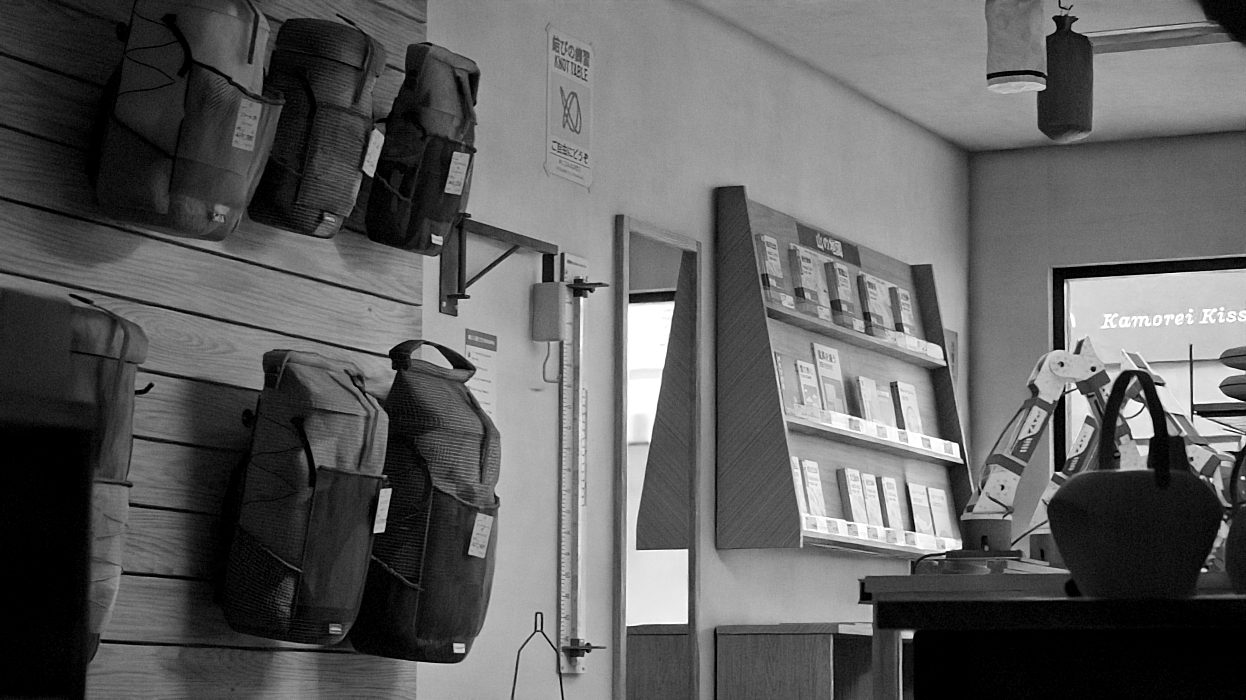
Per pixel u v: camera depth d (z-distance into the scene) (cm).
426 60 609.5
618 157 740.4
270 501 555.4
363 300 618.4
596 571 718.3
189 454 557.0
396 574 591.0
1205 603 283.3
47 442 227.3
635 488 737.8
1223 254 949.8
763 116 828.2
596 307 725.0
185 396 556.7
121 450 486.4
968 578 508.8
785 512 774.8
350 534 560.0
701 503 777.2
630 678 730.2
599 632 718.3
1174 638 290.7
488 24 679.9
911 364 904.5
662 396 755.0
